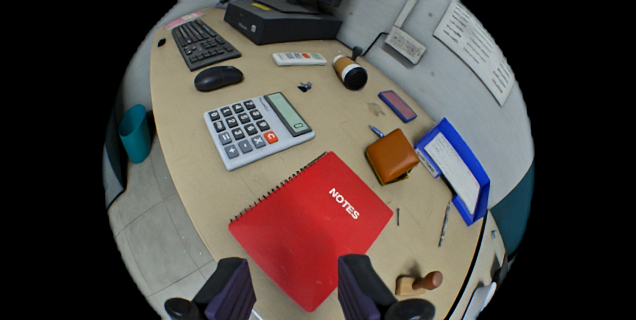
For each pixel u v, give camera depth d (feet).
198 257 2.610
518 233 1.331
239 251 0.784
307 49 1.942
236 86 1.304
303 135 1.175
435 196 1.368
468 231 1.310
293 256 0.816
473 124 1.691
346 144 1.328
